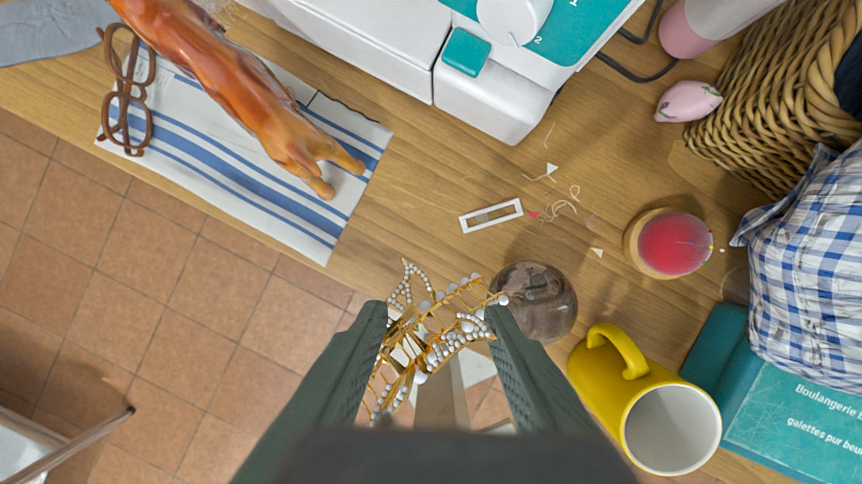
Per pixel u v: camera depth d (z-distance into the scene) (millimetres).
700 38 251
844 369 194
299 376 1107
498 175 298
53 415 1147
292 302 1087
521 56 188
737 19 225
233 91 211
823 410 247
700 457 217
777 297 203
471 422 1100
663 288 301
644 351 307
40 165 1077
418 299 310
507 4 134
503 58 199
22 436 905
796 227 182
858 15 170
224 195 307
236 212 308
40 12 293
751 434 250
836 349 189
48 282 1108
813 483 252
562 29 150
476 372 1070
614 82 289
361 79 295
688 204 295
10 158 1079
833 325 186
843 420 247
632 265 293
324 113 298
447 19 215
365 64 268
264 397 1117
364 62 265
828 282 182
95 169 1073
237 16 294
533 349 96
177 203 1073
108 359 1124
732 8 219
